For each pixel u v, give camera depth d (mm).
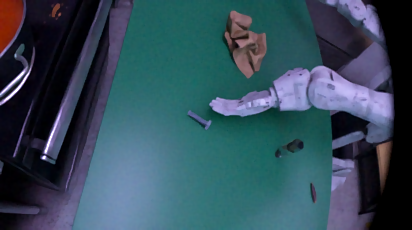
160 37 809
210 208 615
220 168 653
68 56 663
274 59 783
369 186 1189
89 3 730
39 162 636
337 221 1137
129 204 627
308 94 498
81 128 1129
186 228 599
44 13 595
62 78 673
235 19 748
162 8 857
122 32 1676
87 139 1418
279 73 762
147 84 747
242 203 614
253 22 844
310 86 485
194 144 680
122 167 662
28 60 506
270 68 769
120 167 662
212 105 649
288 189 617
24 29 443
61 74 642
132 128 700
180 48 793
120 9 1753
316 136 673
